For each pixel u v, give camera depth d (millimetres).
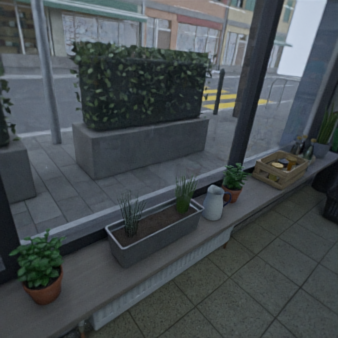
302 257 1616
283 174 1471
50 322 695
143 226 953
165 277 1177
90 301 761
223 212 1249
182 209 1034
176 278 1380
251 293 1336
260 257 1582
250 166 1658
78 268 867
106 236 1014
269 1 1117
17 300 744
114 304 983
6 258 761
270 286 1388
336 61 1944
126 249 821
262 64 1234
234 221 1194
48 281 722
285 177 1466
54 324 691
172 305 1233
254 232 1801
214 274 1428
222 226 1147
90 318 984
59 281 723
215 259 1532
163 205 1067
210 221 1173
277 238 1764
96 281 826
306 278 1463
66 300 757
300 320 1223
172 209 1066
